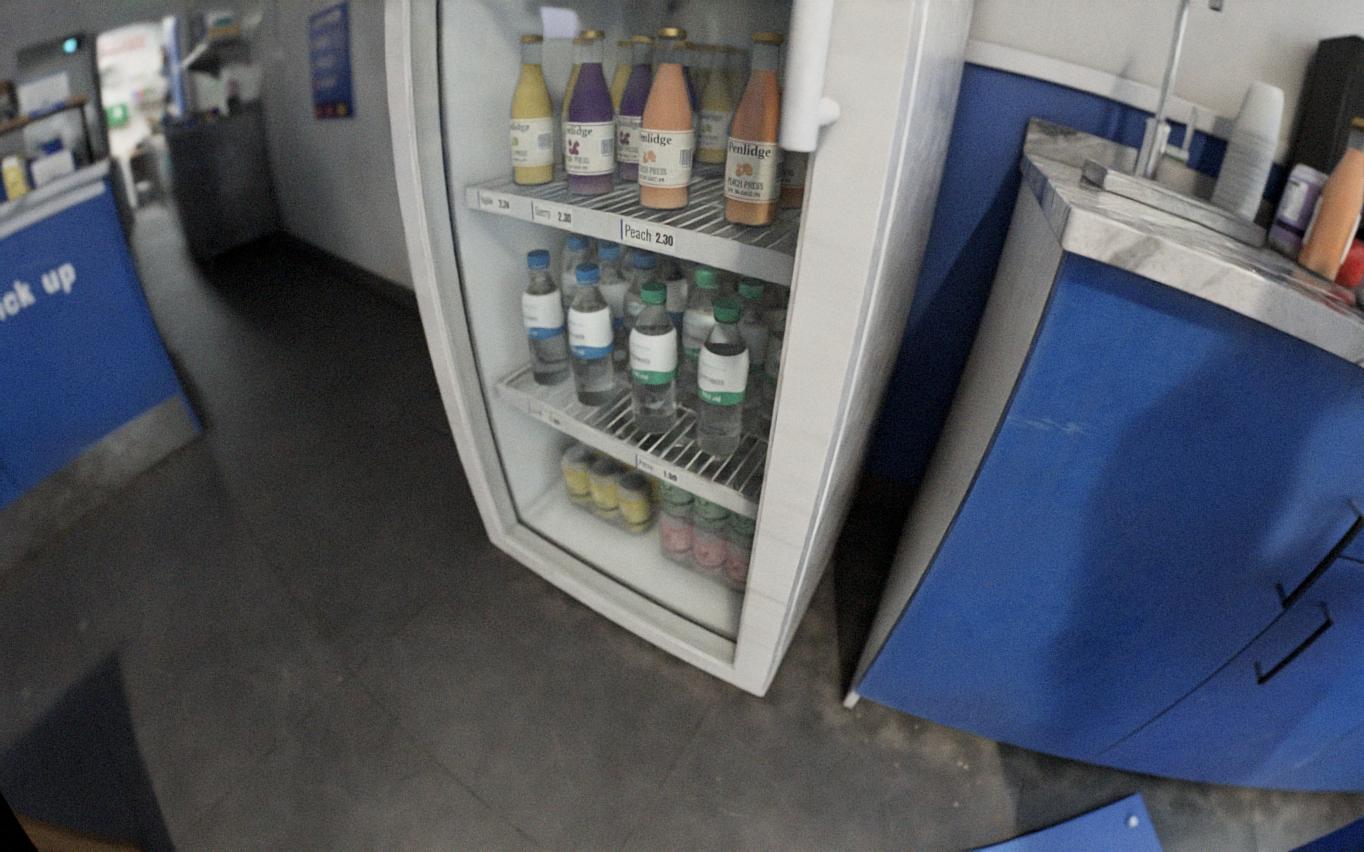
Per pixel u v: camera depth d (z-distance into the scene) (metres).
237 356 1.422
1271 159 0.483
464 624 0.830
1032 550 0.462
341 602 0.789
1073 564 0.446
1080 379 0.372
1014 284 0.587
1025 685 0.555
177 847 0.243
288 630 0.691
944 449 0.862
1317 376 0.264
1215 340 0.304
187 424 1.001
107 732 0.308
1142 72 0.614
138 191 3.444
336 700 0.615
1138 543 0.403
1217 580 0.373
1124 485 0.388
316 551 0.871
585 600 0.807
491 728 0.667
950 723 0.663
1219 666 0.406
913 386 1.063
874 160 0.304
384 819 0.472
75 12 1.274
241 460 1.022
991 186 0.820
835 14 0.271
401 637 0.768
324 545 0.891
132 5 1.782
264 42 1.733
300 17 1.488
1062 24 0.642
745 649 0.643
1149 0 0.554
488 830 0.514
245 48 1.817
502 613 0.871
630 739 0.702
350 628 0.747
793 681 0.832
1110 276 0.329
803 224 0.349
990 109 0.762
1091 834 0.522
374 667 0.697
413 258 0.586
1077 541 0.434
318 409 1.274
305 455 1.105
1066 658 0.504
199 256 1.917
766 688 0.770
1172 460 0.357
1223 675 0.407
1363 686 0.298
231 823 0.338
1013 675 0.555
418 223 0.548
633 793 0.620
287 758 0.486
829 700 0.801
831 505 0.643
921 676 0.631
